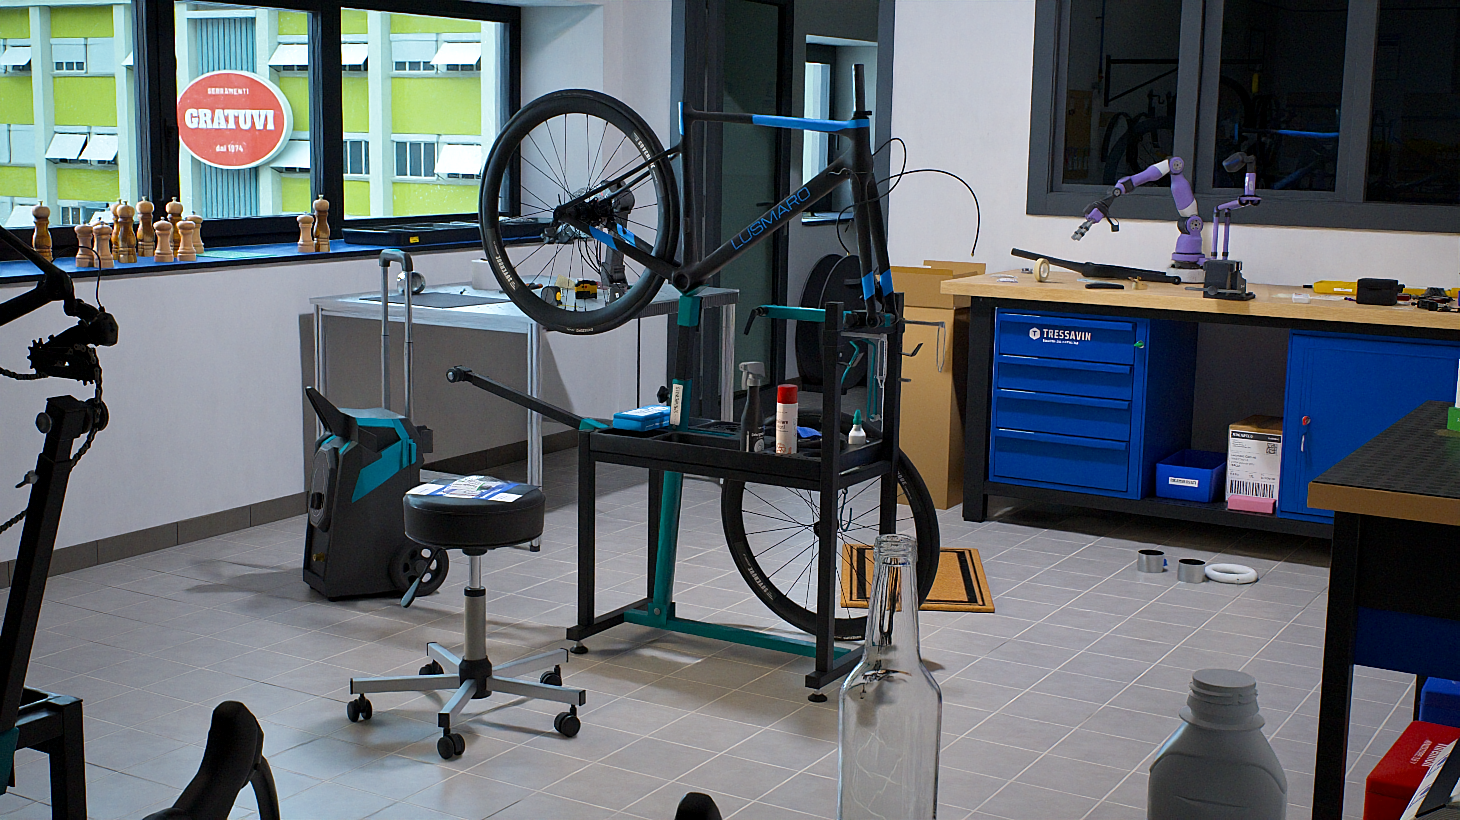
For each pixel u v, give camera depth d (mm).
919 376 6674
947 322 6591
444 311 5970
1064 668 4747
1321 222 6425
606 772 3925
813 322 9349
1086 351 6182
